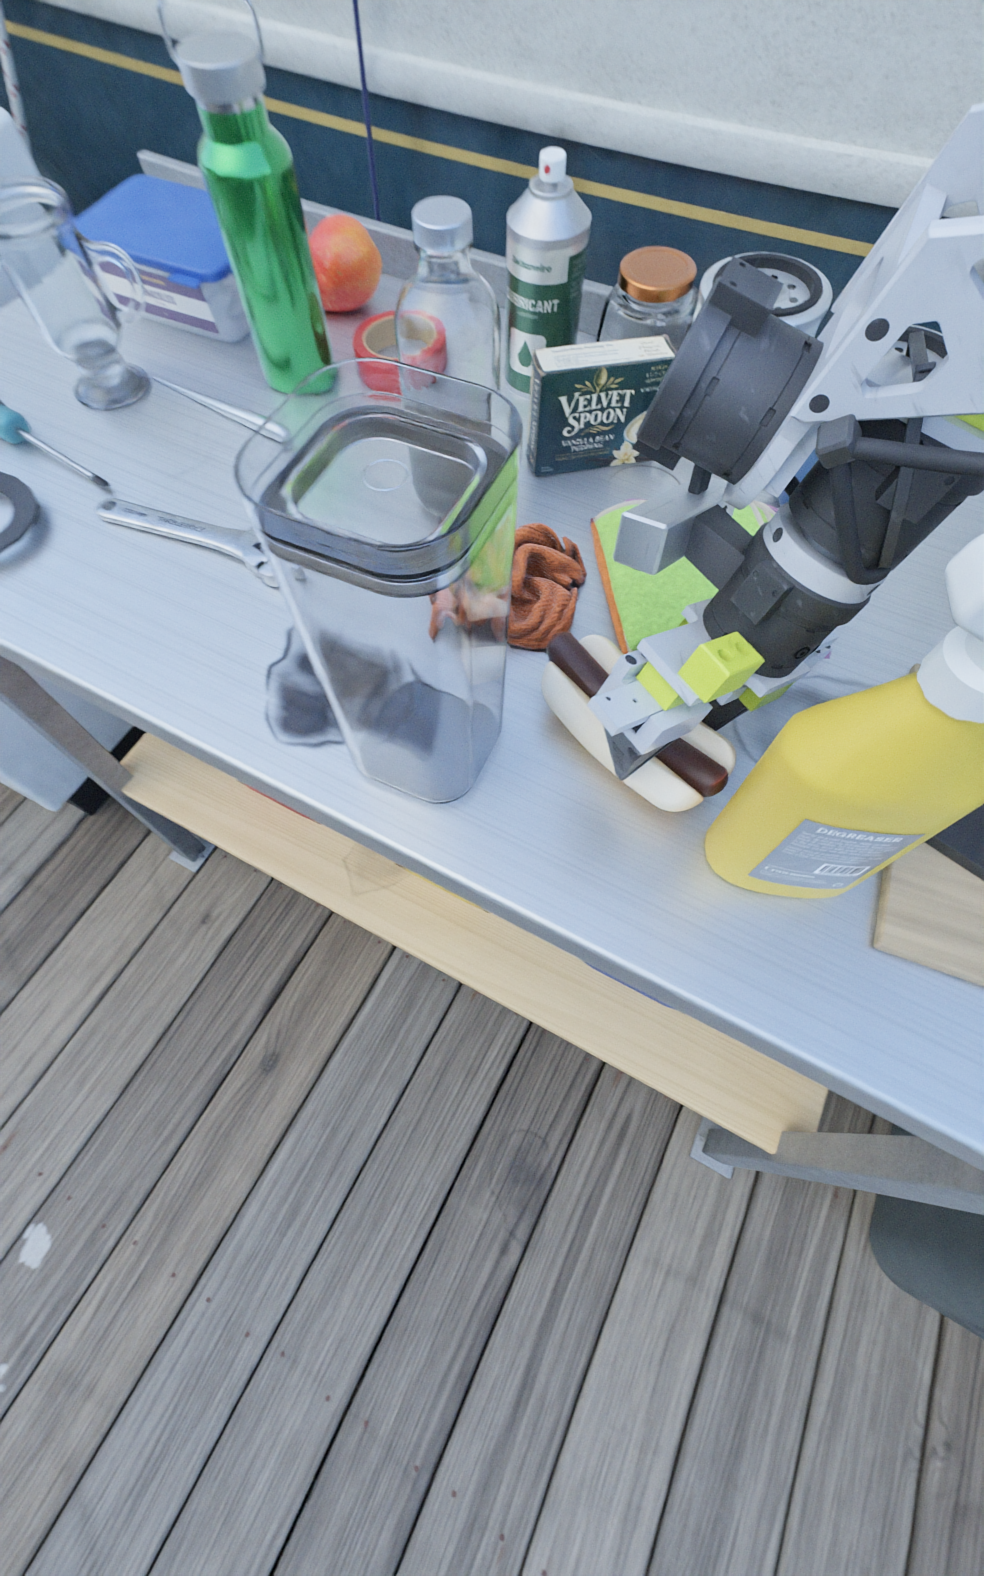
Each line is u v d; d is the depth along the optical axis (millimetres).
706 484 348
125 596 533
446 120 960
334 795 451
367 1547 926
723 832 391
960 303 201
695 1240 1067
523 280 551
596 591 526
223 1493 952
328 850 1034
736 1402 982
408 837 436
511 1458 960
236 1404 1009
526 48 861
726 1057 890
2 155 810
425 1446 966
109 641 513
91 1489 959
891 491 256
